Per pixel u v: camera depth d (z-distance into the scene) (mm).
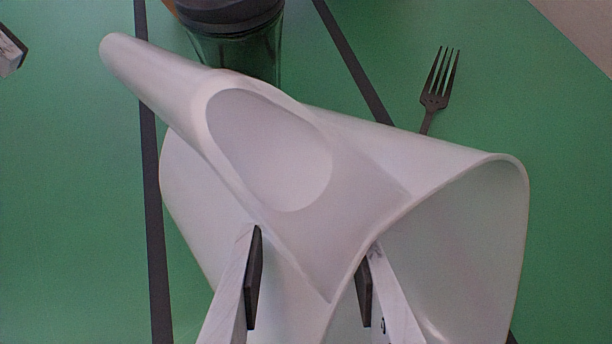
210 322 96
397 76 428
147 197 352
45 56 464
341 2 506
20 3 526
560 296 293
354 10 495
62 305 301
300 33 473
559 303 290
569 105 397
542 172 354
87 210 346
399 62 440
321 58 447
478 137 378
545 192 343
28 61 460
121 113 409
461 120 391
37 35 486
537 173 354
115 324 292
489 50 446
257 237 132
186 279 309
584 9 592
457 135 380
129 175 366
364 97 411
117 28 489
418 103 405
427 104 397
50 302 302
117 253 323
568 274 302
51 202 352
